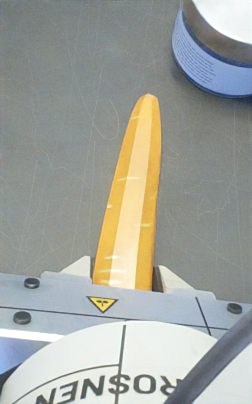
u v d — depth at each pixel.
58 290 0.206
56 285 0.210
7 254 0.280
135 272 0.252
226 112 0.324
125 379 0.123
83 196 0.295
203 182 0.306
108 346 0.136
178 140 0.314
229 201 0.303
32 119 0.309
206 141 0.316
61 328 0.183
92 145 0.307
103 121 0.313
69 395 0.123
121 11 0.342
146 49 0.334
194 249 0.291
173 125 0.317
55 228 0.287
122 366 0.128
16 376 0.146
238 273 0.289
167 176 0.305
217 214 0.300
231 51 0.288
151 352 0.133
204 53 0.299
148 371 0.126
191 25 0.295
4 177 0.294
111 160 0.305
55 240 0.285
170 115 0.319
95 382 0.124
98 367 0.128
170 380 0.124
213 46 0.291
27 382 0.137
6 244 0.281
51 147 0.304
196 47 0.301
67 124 0.310
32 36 0.329
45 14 0.335
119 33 0.336
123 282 0.250
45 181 0.296
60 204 0.292
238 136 0.319
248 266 0.291
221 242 0.294
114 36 0.335
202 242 0.293
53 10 0.337
